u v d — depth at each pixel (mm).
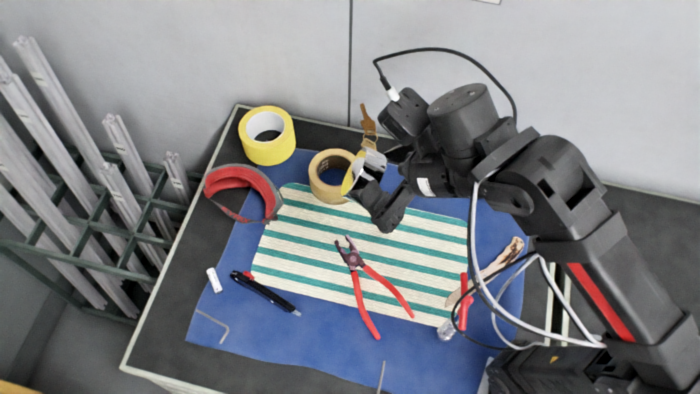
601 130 989
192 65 1130
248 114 1108
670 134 952
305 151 1134
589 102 937
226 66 1104
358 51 973
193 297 980
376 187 605
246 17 969
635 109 923
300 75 1071
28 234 1372
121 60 1177
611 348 507
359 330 951
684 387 473
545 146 479
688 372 475
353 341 941
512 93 966
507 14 823
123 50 1144
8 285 1529
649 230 1049
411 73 987
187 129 1361
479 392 890
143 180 1394
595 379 578
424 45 921
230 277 983
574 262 477
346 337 944
